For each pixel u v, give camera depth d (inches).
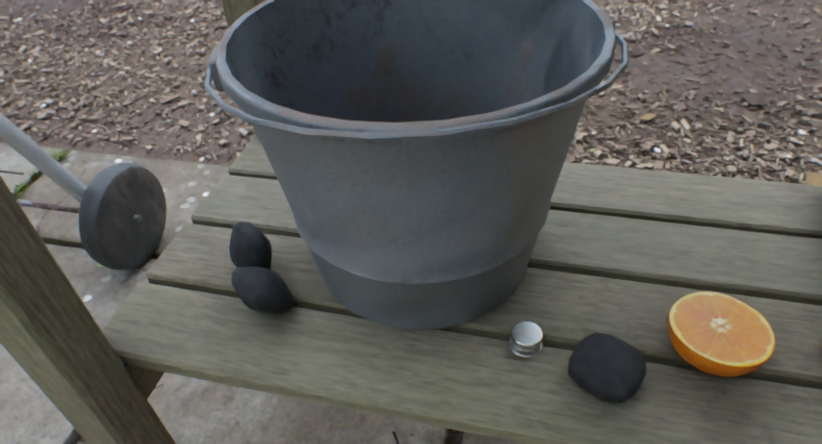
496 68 20.58
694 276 19.75
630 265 20.32
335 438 26.39
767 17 59.34
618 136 43.71
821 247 20.44
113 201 32.51
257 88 17.57
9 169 45.12
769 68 50.26
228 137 47.34
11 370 30.30
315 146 13.22
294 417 27.33
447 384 17.11
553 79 18.57
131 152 46.73
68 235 38.63
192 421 27.44
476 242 15.55
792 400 16.06
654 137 43.41
